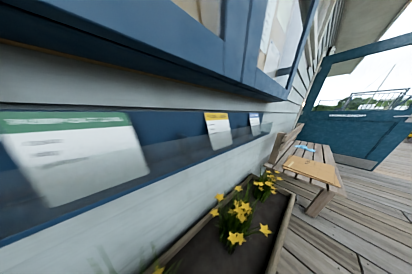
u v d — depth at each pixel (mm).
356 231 637
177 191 314
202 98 257
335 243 578
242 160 602
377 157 1236
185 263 340
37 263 156
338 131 1426
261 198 600
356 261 508
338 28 1544
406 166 1425
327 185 602
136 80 161
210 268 329
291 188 1001
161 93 189
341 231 637
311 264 497
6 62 94
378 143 1206
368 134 1246
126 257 262
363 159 1320
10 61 95
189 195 355
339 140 1442
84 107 139
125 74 151
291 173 707
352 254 533
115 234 222
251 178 771
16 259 135
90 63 127
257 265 336
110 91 144
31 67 102
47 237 149
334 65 2838
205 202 454
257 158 831
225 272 321
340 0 970
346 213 752
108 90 142
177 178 288
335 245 570
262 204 561
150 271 301
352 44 1974
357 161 1362
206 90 260
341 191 545
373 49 1072
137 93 165
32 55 101
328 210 775
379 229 649
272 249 370
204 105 266
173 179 280
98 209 183
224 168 479
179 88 211
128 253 263
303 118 1671
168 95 199
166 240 360
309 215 730
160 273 219
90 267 203
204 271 323
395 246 566
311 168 748
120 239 231
